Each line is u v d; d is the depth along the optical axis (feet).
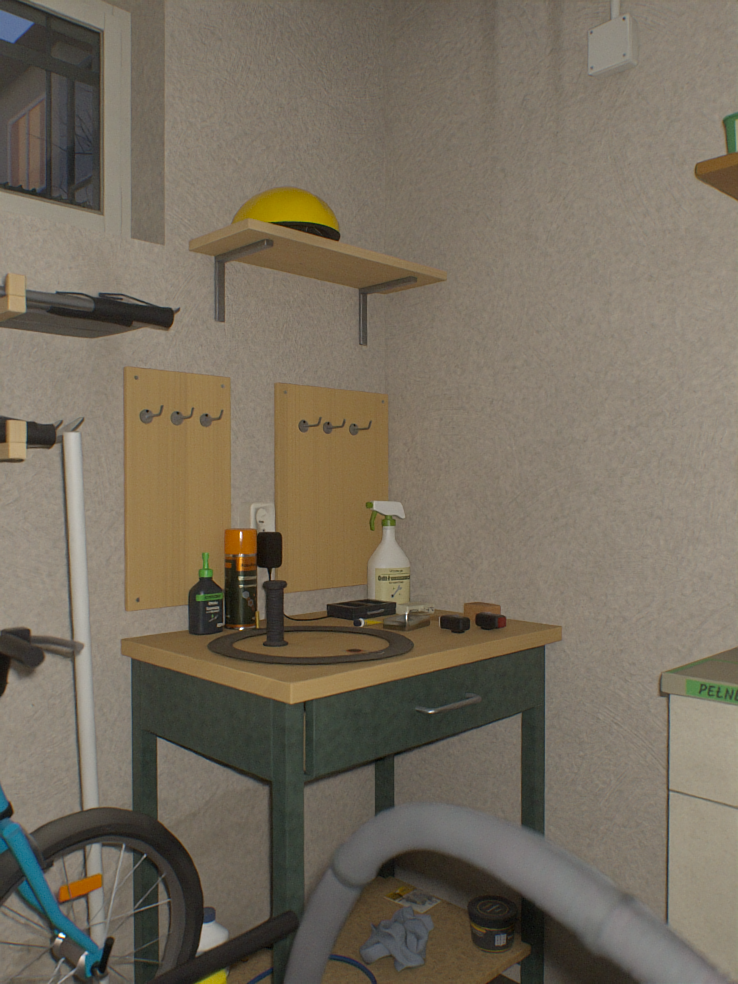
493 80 5.867
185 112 5.362
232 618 5.384
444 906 6.026
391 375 6.606
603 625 5.304
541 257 5.603
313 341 6.133
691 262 4.870
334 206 6.266
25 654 2.799
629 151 5.139
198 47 5.424
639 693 5.133
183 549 5.322
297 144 6.011
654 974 1.380
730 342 4.715
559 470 5.523
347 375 6.373
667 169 4.966
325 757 4.108
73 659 4.872
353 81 6.390
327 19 6.200
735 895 3.785
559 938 5.556
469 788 6.090
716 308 4.769
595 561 5.341
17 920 4.650
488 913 5.464
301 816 4.081
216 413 5.488
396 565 6.257
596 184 5.303
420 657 4.530
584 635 5.403
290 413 5.921
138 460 5.096
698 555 4.861
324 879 2.195
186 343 5.385
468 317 6.051
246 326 5.713
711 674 3.921
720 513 4.767
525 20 5.669
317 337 6.160
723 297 4.740
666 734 5.011
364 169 6.480
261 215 5.043
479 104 5.957
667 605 4.999
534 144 5.631
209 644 4.762
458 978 5.134
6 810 3.463
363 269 5.860
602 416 5.294
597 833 5.348
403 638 4.905
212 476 5.470
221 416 5.301
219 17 5.534
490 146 5.893
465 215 6.060
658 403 5.026
